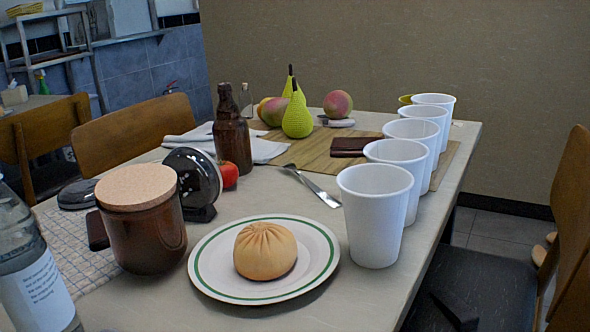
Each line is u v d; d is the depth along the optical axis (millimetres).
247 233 454
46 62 2196
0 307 423
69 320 344
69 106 1480
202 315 410
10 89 1830
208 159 579
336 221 571
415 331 711
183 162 575
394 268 460
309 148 850
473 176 1907
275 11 2112
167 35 3511
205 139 927
